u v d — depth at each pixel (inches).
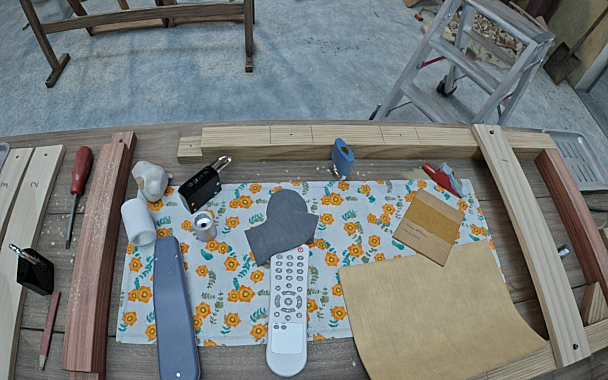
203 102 66.78
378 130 23.00
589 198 24.00
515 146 23.76
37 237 17.88
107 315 15.98
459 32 55.82
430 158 24.18
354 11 94.30
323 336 16.84
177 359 14.68
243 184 21.65
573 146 27.40
